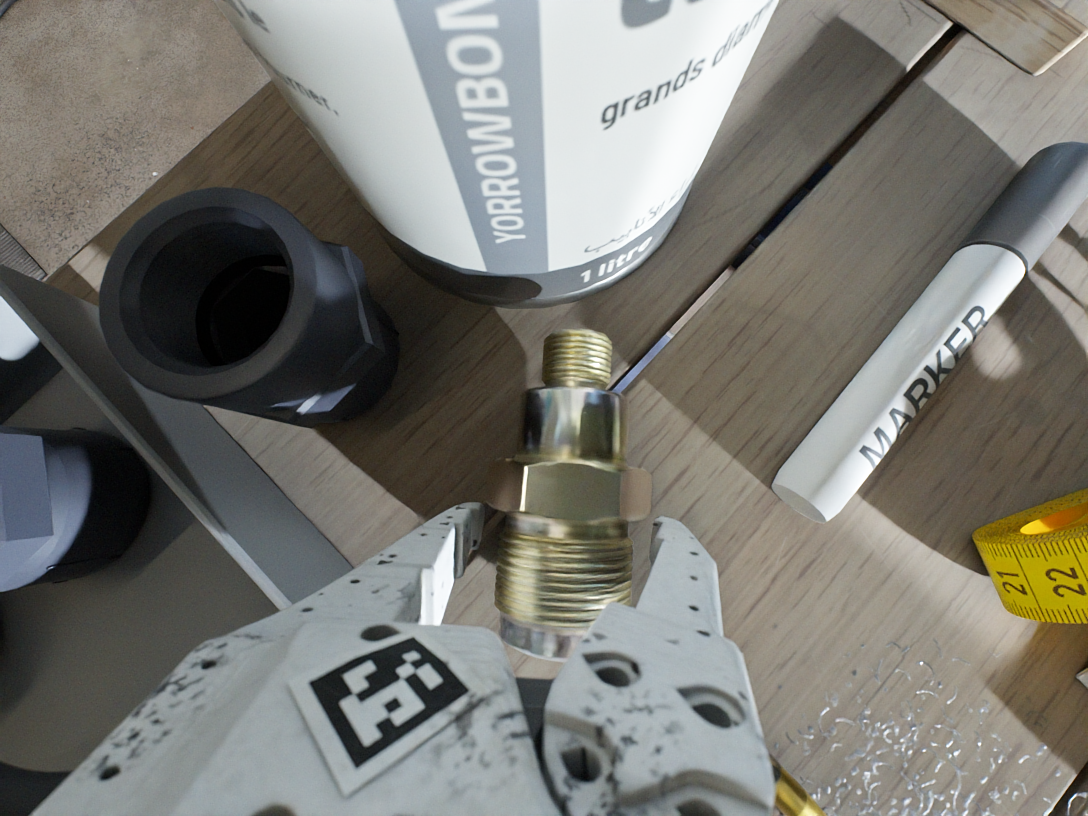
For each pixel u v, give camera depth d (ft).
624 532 0.355
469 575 0.433
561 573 0.324
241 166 0.502
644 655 0.168
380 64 0.196
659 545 0.345
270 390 0.305
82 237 2.363
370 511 0.444
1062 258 0.465
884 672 0.412
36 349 0.444
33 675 0.420
